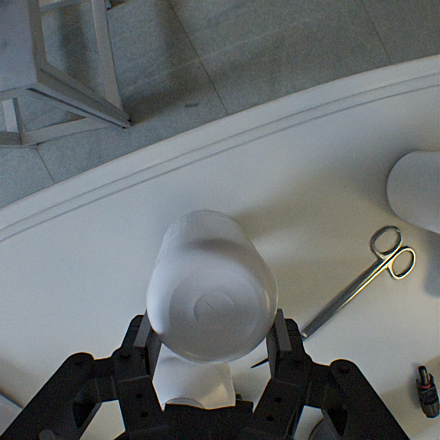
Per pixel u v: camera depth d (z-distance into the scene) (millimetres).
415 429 344
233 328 164
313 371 147
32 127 1134
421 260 310
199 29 1128
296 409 123
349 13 1153
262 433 104
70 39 1098
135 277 291
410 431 343
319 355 316
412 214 259
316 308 308
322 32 1158
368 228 300
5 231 278
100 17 969
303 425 329
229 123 276
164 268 159
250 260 160
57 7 982
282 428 108
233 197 287
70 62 1110
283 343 159
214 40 1137
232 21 1131
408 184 255
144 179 281
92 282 289
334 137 286
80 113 705
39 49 437
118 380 133
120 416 311
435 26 1181
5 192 1160
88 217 280
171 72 1144
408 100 285
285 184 289
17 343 293
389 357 324
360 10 1154
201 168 281
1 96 440
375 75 278
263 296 161
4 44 404
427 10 1169
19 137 1001
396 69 278
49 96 518
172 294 158
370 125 286
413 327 321
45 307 289
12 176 1154
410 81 285
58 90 493
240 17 1131
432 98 287
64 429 120
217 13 1123
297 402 122
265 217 292
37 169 1158
